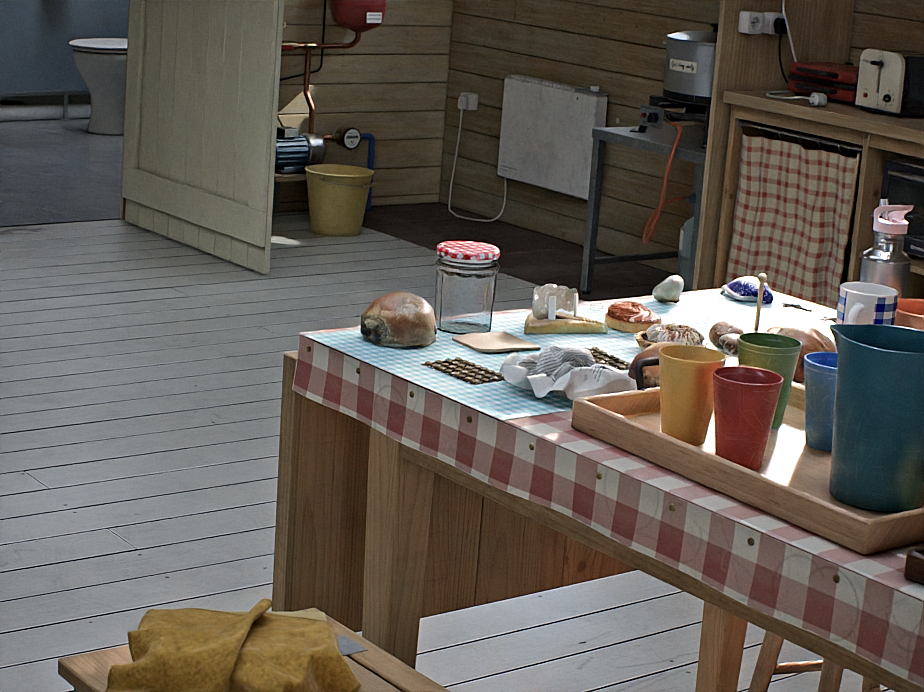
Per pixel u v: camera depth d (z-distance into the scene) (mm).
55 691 3102
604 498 2053
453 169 7728
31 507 3957
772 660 2841
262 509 4066
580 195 7053
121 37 9565
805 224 5589
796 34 5901
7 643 3272
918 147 5208
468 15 7635
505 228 7456
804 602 1831
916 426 1904
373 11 7228
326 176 6960
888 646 1747
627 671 3371
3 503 3966
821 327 2764
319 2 7310
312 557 2620
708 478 1989
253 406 4816
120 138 9001
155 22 6697
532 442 2142
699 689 3029
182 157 6633
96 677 2121
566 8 7156
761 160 5715
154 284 6065
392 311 2462
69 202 7315
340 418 2592
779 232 5687
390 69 7593
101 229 6868
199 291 6016
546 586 2913
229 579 3657
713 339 2579
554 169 7156
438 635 3470
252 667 2032
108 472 4222
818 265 5568
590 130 6974
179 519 3963
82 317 5577
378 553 2525
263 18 6115
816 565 1815
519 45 7396
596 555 2964
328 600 2655
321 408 2568
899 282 2685
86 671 2134
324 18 7323
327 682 2067
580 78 7132
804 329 2460
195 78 6516
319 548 2623
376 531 2523
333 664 2063
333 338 2485
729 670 3002
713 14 6549
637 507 2012
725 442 2031
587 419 2145
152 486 4153
